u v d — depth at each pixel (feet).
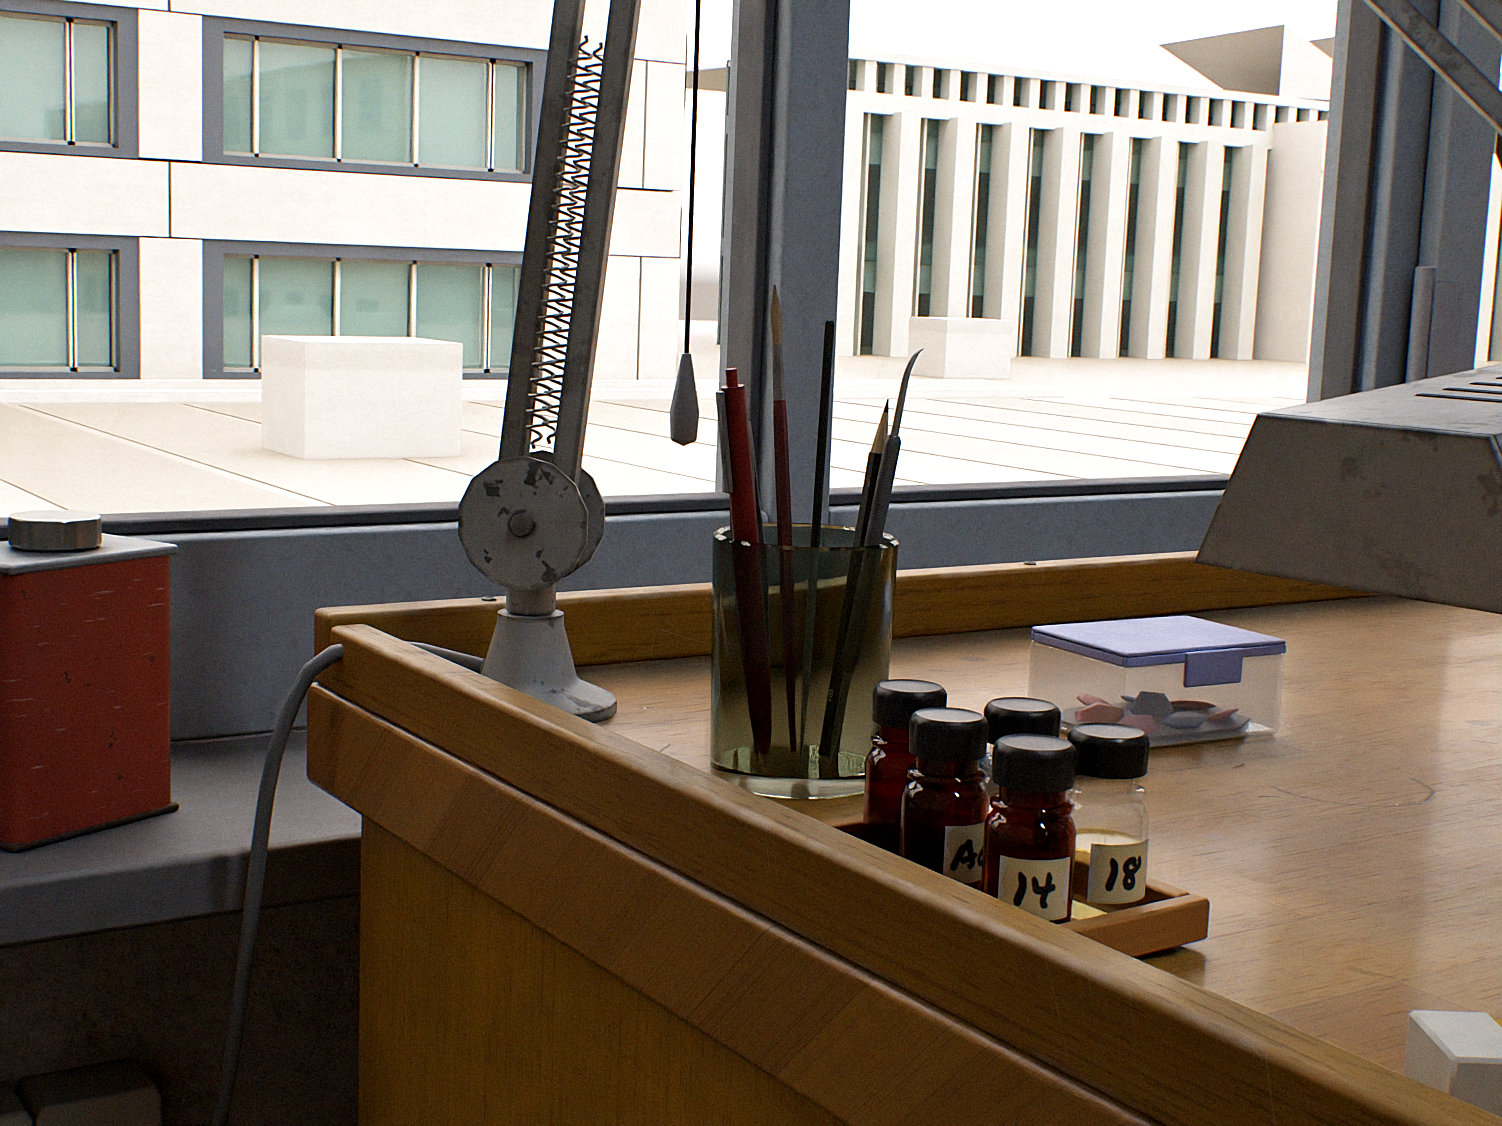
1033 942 1.540
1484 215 5.094
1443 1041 1.454
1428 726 2.778
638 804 2.034
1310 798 2.363
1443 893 2.010
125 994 3.494
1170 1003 1.421
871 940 1.709
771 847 1.832
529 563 2.595
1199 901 1.807
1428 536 1.870
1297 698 2.933
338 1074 3.743
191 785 3.211
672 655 3.044
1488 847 2.183
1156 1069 1.427
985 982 1.583
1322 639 3.433
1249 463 2.011
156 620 2.989
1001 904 1.626
